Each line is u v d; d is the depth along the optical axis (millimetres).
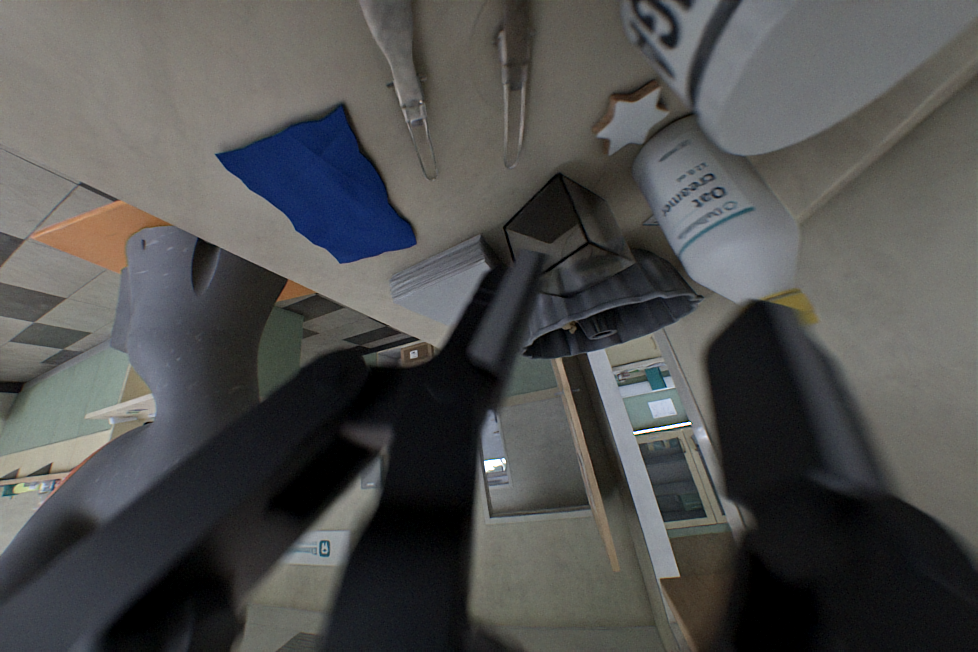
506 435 4241
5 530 2356
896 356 183
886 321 185
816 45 73
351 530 3195
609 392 1887
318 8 116
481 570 2603
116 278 1488
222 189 190
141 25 107
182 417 327
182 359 355
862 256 191
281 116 155
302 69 136
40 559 225
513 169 218
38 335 1885
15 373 2441
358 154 181
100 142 145
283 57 130
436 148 191
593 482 1647
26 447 2115
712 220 169
